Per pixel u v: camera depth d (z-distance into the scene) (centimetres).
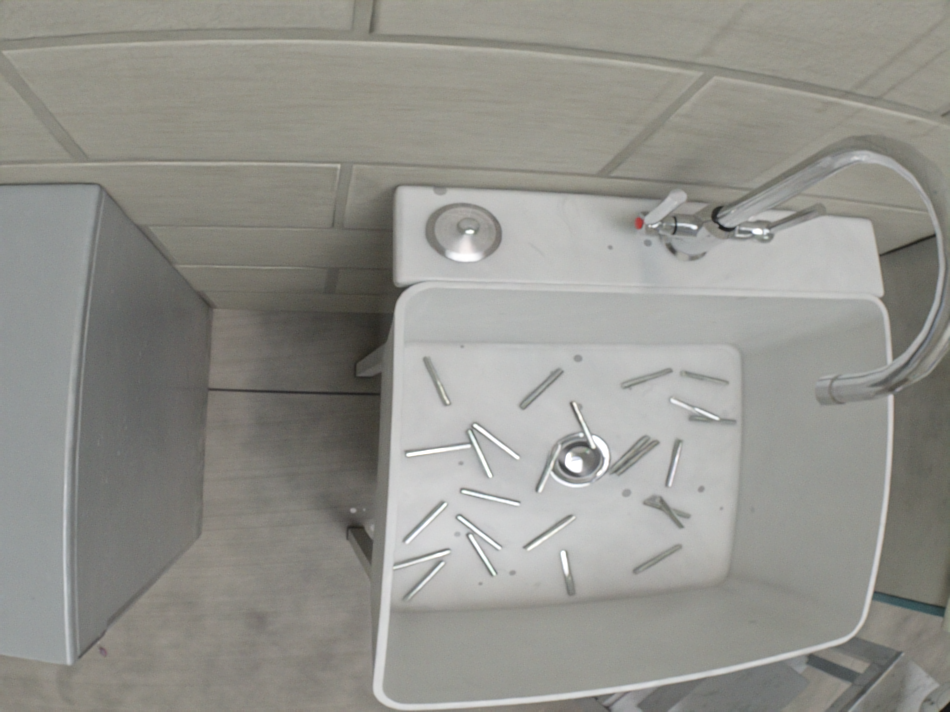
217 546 137.4
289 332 148.7
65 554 58.2
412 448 89.1
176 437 110.9
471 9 35.4
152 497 93.2
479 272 63.1
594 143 53.4
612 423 89.1
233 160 62.0
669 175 58.9
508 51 40.1
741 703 94.5
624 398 90.0
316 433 143.3
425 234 64.1
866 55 32.6
